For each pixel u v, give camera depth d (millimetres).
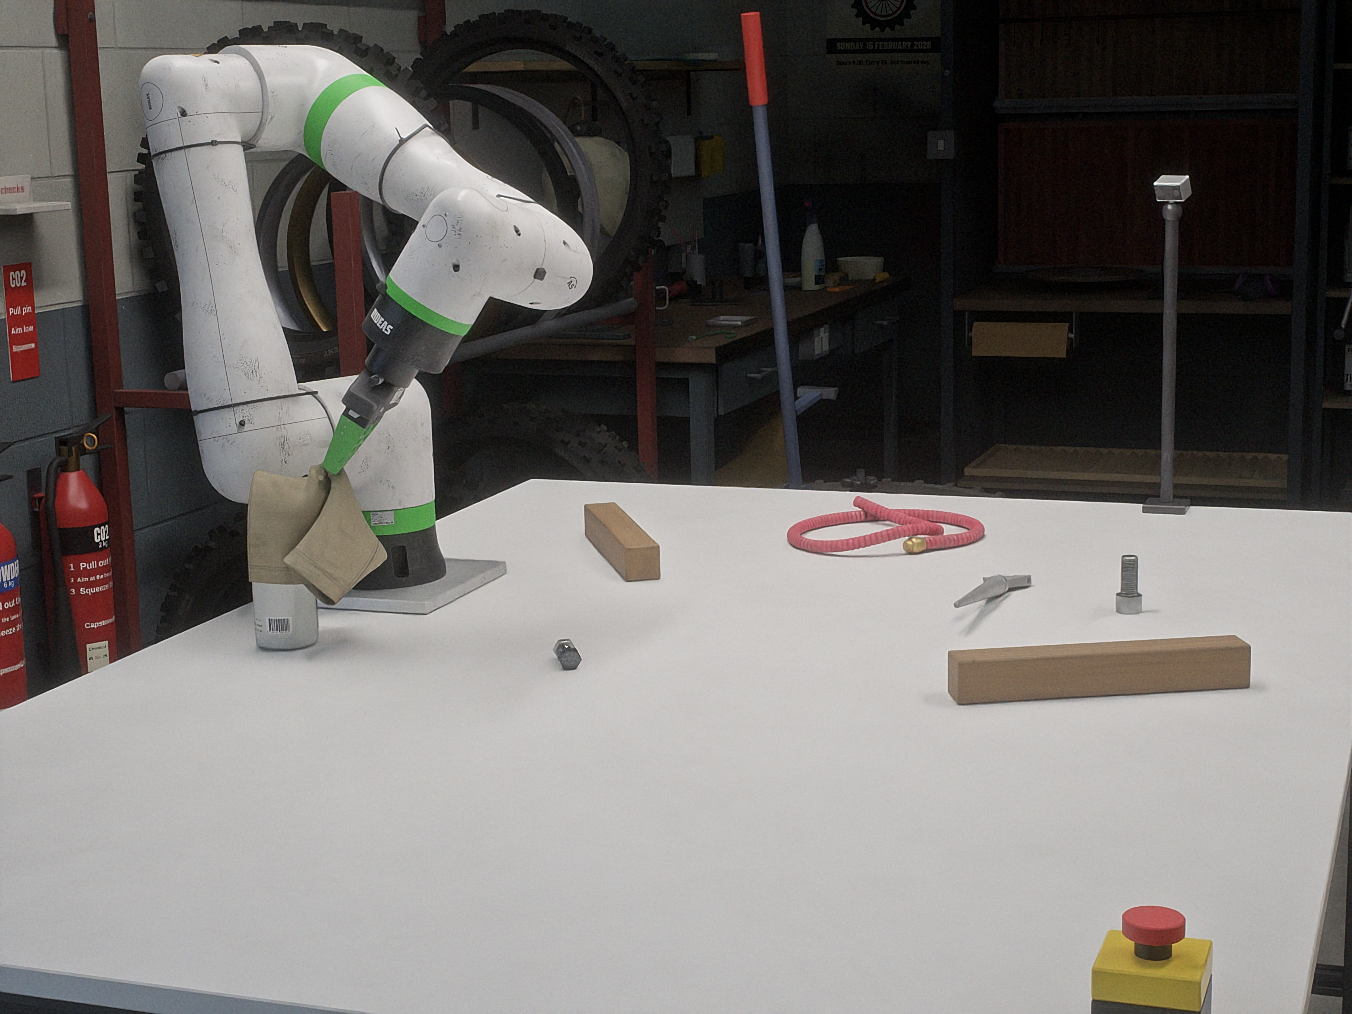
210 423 2499
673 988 1499
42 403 3884
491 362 5381
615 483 3401
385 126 2531
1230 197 7257
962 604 2428
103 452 4012
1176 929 1381
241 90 2526
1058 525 3003
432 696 2234
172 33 4213
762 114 3445
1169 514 3059
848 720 2115
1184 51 7220
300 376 4004
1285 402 7492
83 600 3828
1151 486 6931
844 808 1860
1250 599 2558
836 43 7788
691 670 2309
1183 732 2051
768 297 6275
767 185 3483
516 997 1491
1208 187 7276
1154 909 1409
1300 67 6450
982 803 1865
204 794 1939
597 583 2722
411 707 2196
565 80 6002
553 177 4463
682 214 6818
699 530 3029
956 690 2159
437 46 4898
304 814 1879
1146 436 7678
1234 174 7235
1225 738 2029
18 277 3799
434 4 5142
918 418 7732
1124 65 7298
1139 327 7614
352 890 1698
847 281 6709
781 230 7895
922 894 1660
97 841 1824
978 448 7894
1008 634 2425
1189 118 7398
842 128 7843
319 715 2176
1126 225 7378
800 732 2080
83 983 1548
